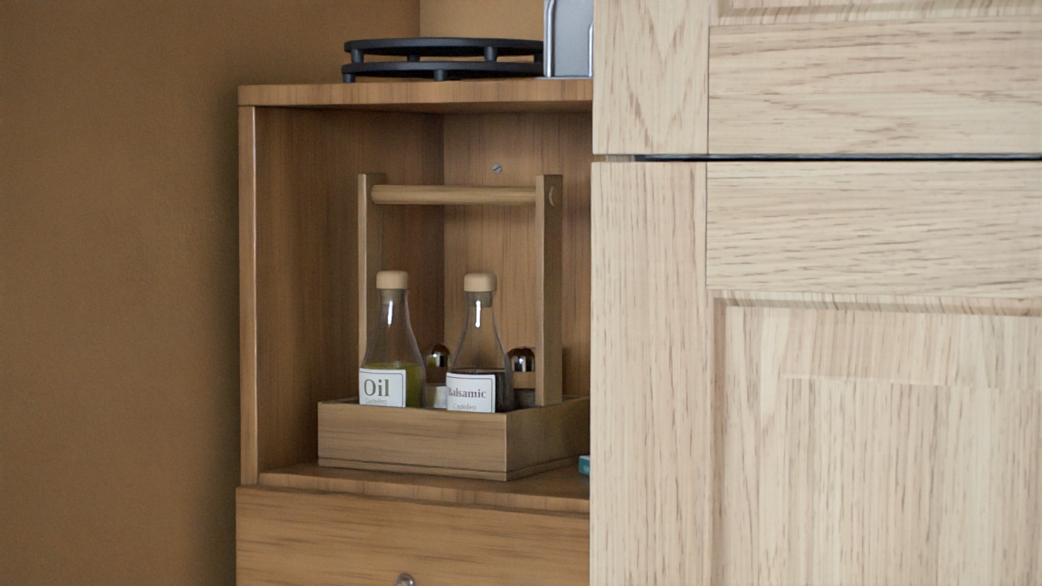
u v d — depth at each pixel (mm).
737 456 1194
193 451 1701
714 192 1184
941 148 1121
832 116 1149
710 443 1196
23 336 1529
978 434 1121
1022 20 1097
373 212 1790
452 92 1607
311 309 1772
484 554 1593
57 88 1551
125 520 1632
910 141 1129
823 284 1157
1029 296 1103
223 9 1716
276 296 1729
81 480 1587
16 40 1512
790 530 1175
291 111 1738
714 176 1184
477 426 1671
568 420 1747
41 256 1542
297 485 1698
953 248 1121
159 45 1648
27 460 1536
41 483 1550
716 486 1198
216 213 1717
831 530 1164
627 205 1210
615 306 1217
